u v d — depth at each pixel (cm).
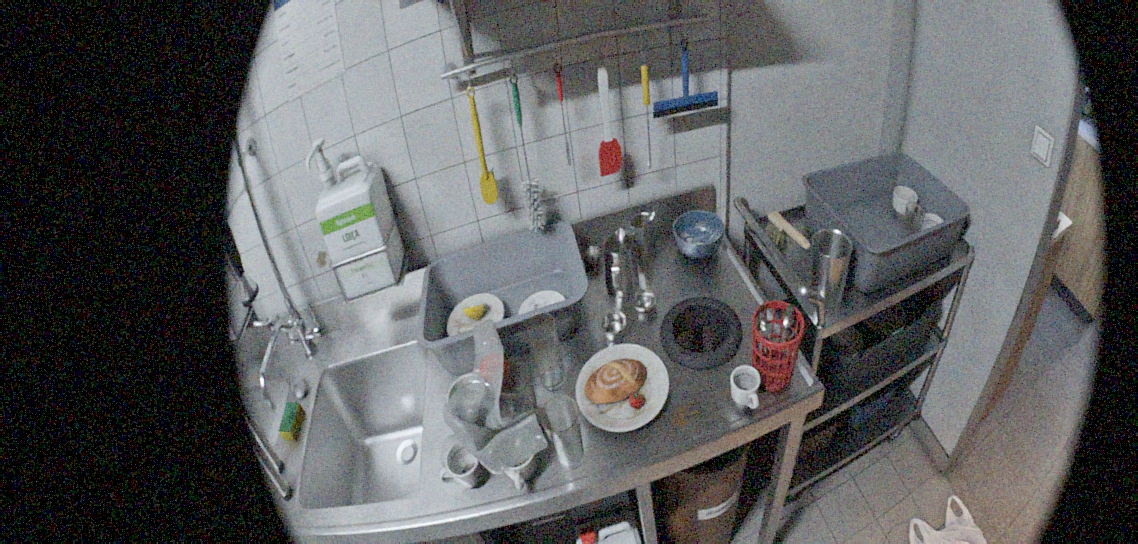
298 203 94.5
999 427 168.3
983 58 112.4
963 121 128.2
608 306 118.6
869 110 149.8
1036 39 88.4
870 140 156.3
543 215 120.9
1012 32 97.3
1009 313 119.4
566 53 108.1
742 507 165.5
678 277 125.3
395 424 120.2
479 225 120.0
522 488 77.5
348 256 94.3
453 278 118.5
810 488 167.9
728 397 95.7
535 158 117.6
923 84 143.6
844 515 156.6
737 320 110.5
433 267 114.5
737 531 158.3
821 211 133.8
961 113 128.3
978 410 139.6
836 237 120.5
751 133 138.0
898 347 142.5
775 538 154.3
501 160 114.4
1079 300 201.8
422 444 87.5
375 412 115.7
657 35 113.9
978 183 126.8
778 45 127.3
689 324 117.7
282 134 84.6
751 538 155.5
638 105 121.1
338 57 84.6
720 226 131.2
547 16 102.2
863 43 136.3
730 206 147.7
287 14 72.2
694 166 135.5
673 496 126.5
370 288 100.3
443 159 108.1
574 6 103.4
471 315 110.6
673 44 116.4
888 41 139.2
